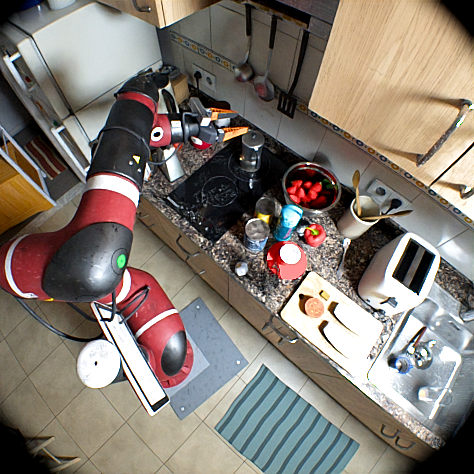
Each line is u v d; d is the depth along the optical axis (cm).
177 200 110.6
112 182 40.2
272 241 104.0
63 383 155.5
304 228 106.7
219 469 138.3
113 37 101.3
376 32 37.0
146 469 136.7
